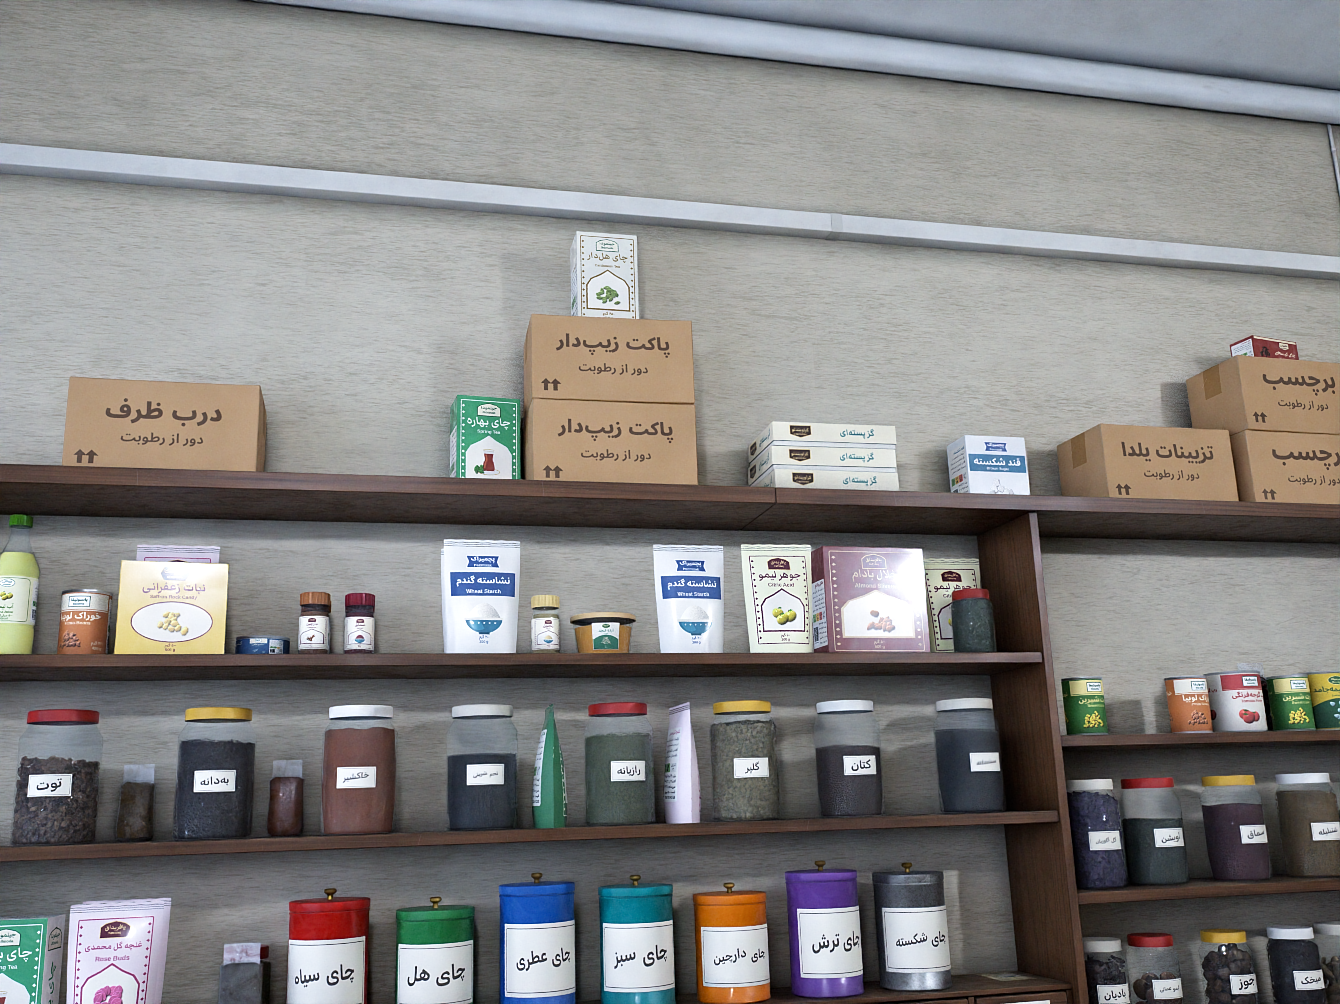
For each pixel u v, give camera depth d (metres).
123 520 2.139
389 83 2.455
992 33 2.704
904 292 2.614
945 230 2.627
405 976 1.929
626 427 2.198
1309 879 2.303
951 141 2.735
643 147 2.553
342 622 2.183
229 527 2.177
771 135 2.631
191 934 2.009
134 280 2.243
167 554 2.085
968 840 2.354
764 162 2.611
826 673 2.317
